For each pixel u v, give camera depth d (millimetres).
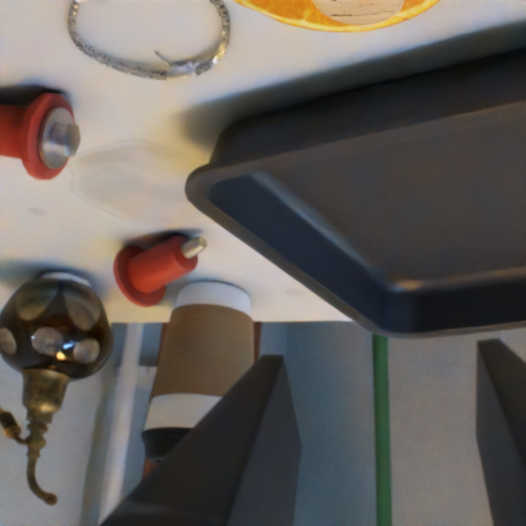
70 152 360
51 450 982
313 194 420
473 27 303
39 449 526
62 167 375
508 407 55
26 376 536
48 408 531
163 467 54
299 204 427
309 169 398
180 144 395
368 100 332
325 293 458
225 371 514
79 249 516
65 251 520
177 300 551
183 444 56
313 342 1660
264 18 309
